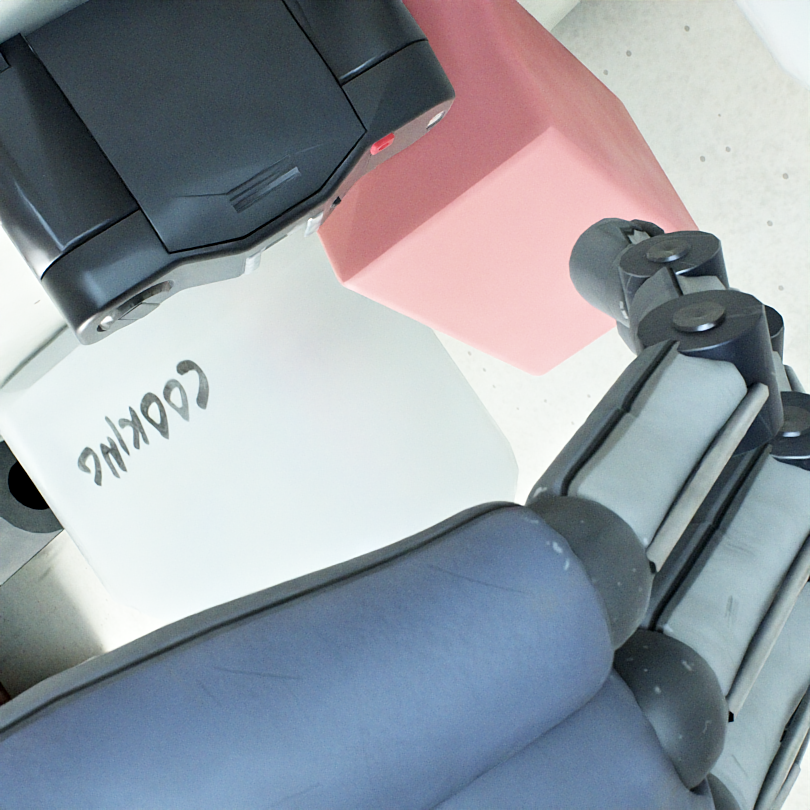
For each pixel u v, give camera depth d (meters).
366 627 0.109
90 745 0.101
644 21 0.594
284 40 0.289
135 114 0.282
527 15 0.424
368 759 0.106
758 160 0.587
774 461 0.158
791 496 0.155
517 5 0.419
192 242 0.285
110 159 0.280
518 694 0.111
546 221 0.398
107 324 0.290
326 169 0.292
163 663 0.107
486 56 0.375
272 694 0.105
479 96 0.371
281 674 0.106
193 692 0.104
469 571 0.113
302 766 0.104
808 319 0.605
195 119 0.284
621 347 0.687
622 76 0.615
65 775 0.100
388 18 0.294
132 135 0.282
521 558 0.114
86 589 1.267
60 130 0.280
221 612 0.112
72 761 0.101
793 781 0.183
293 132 0.289
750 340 0.141
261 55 0.288
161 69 0.285
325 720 0.105
